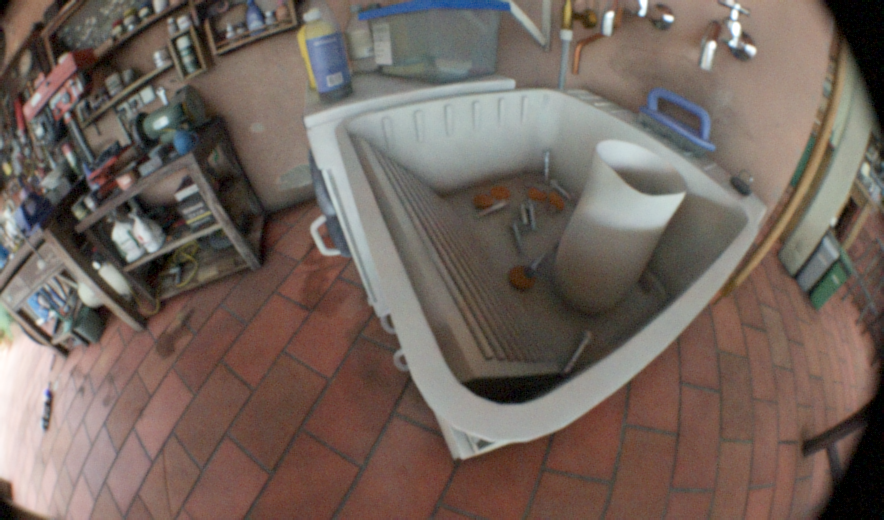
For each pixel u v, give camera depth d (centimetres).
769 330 57.9
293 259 119.5
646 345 13.4
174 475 53.1
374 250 21.4
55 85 29.1
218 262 116.1
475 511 51.0
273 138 120.5
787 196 121.3
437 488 56.5
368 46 61.7
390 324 92.8
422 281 21.4
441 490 56.0
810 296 52.3
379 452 64.4
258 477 58.0
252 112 107.5
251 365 84.5
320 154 49.0
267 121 113.5
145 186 69.0
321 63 40.8
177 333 94.6
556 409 12.1
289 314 98.8
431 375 14.4
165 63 67.3
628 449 53.3
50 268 51.1
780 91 11.4
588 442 58.2
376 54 56.6
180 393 75.4
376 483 58.4
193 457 59.5
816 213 43.4
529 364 24.9
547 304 40.2
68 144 53.6
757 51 12.0
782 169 16.1
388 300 18.1
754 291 73.5
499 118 52.6
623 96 44.0
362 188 27.7
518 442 62.4
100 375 75.8
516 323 31.1
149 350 88.3
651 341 13.5
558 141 56.0
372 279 78.7
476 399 13.2
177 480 52.1
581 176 52.7
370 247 21.6
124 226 79.3
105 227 101.4
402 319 17.0
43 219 41.1
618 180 23.0
